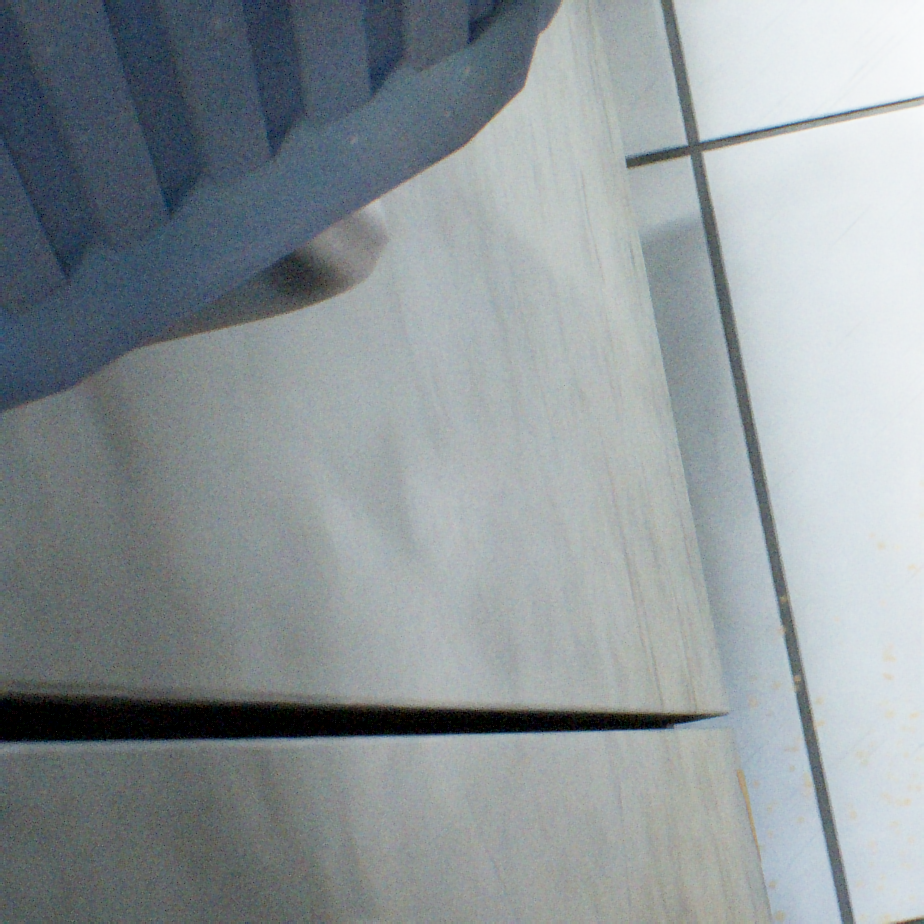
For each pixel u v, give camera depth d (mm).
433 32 80
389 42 80
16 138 67
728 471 772
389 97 82
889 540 767
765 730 760
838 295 778
